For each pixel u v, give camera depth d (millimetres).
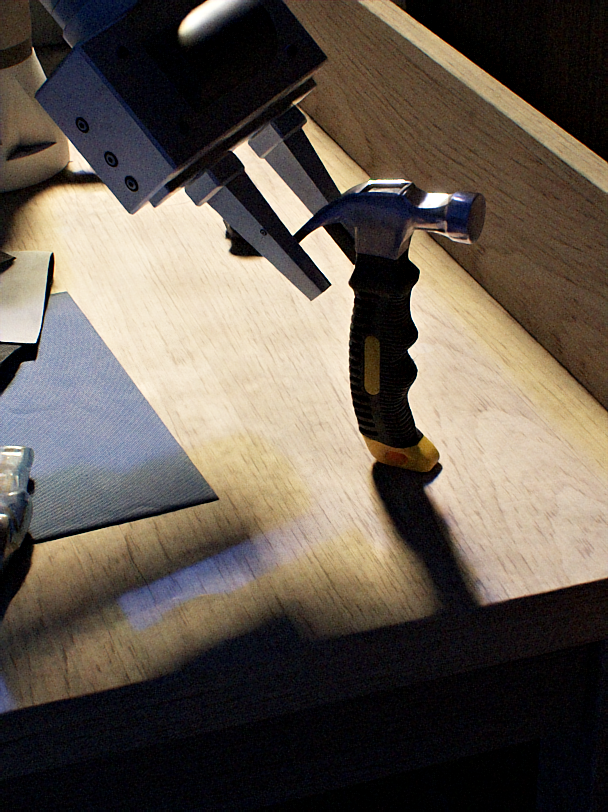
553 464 918
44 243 1166
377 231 858
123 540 863
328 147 1306
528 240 1022
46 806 836
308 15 1320
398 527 870
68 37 864
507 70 1250
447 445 936
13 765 765
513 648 830
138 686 768
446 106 1102
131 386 995
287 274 875
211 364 1018
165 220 1196
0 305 1074
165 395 987
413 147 1166
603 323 950
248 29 850
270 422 960
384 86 1197
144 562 847
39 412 971
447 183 1122
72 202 1225
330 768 884
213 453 933
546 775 993
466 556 847
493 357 1020
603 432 946
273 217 867
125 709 771
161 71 839
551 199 984
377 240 861
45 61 1484
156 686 771
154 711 777
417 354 1025
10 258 1101
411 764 901
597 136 1146
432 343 1036
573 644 841
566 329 995
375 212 853
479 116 1057
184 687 776
